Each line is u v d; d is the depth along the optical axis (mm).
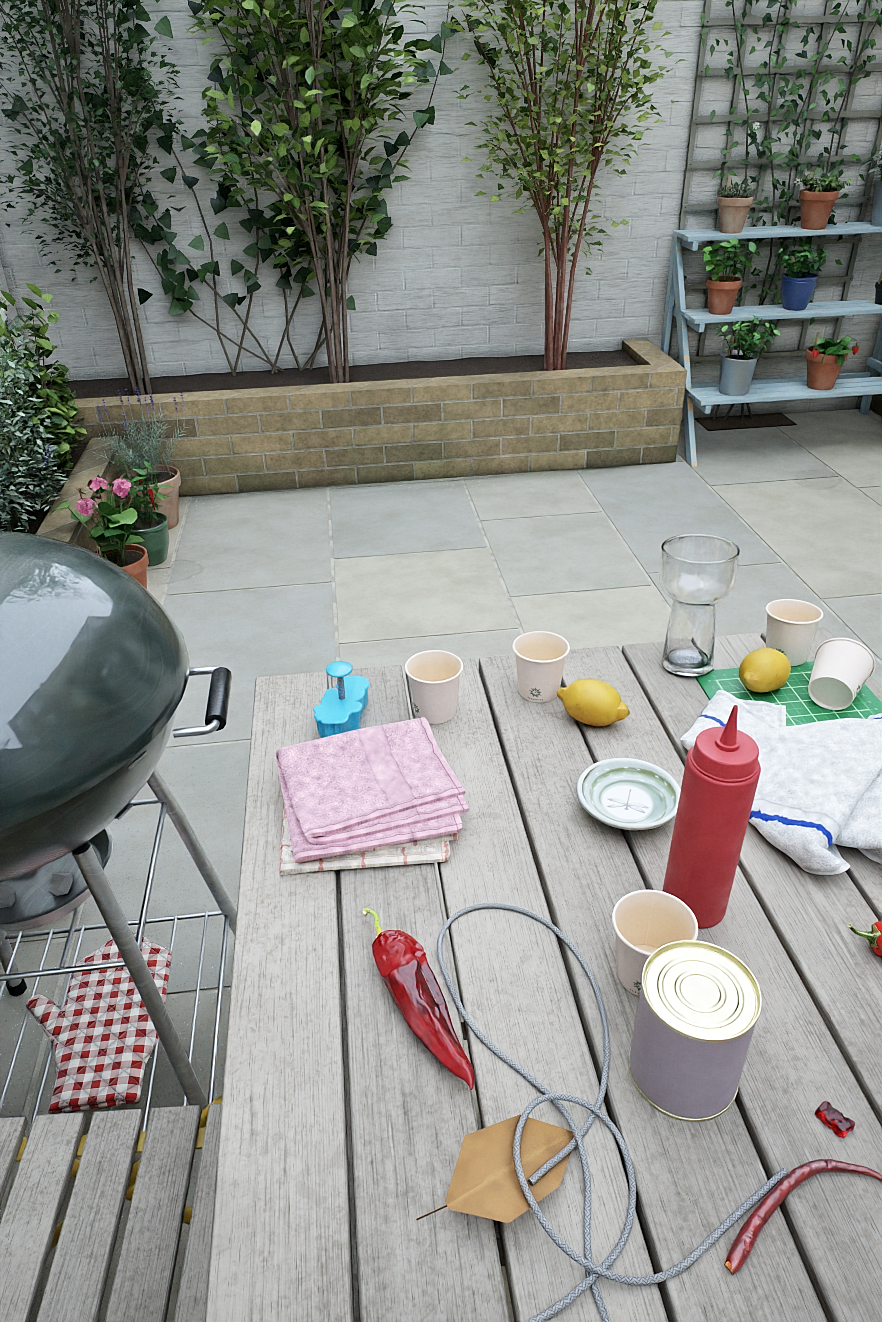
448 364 3622
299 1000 675
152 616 988
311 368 3601
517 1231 538
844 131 3383
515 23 2765
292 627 2557
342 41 2843
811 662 1032
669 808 819
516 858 791
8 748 809
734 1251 519
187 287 3410
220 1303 510
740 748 644
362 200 3250
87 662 872
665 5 3106
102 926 1466
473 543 2981
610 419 3410
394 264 3457
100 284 3367
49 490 2642
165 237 3238
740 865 786
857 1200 548
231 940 1638
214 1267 525
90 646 882
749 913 734
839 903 741
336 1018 662
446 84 3154
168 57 3012
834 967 689
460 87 3164
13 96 3018
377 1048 641
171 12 2947
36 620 865
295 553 2948
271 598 2701
